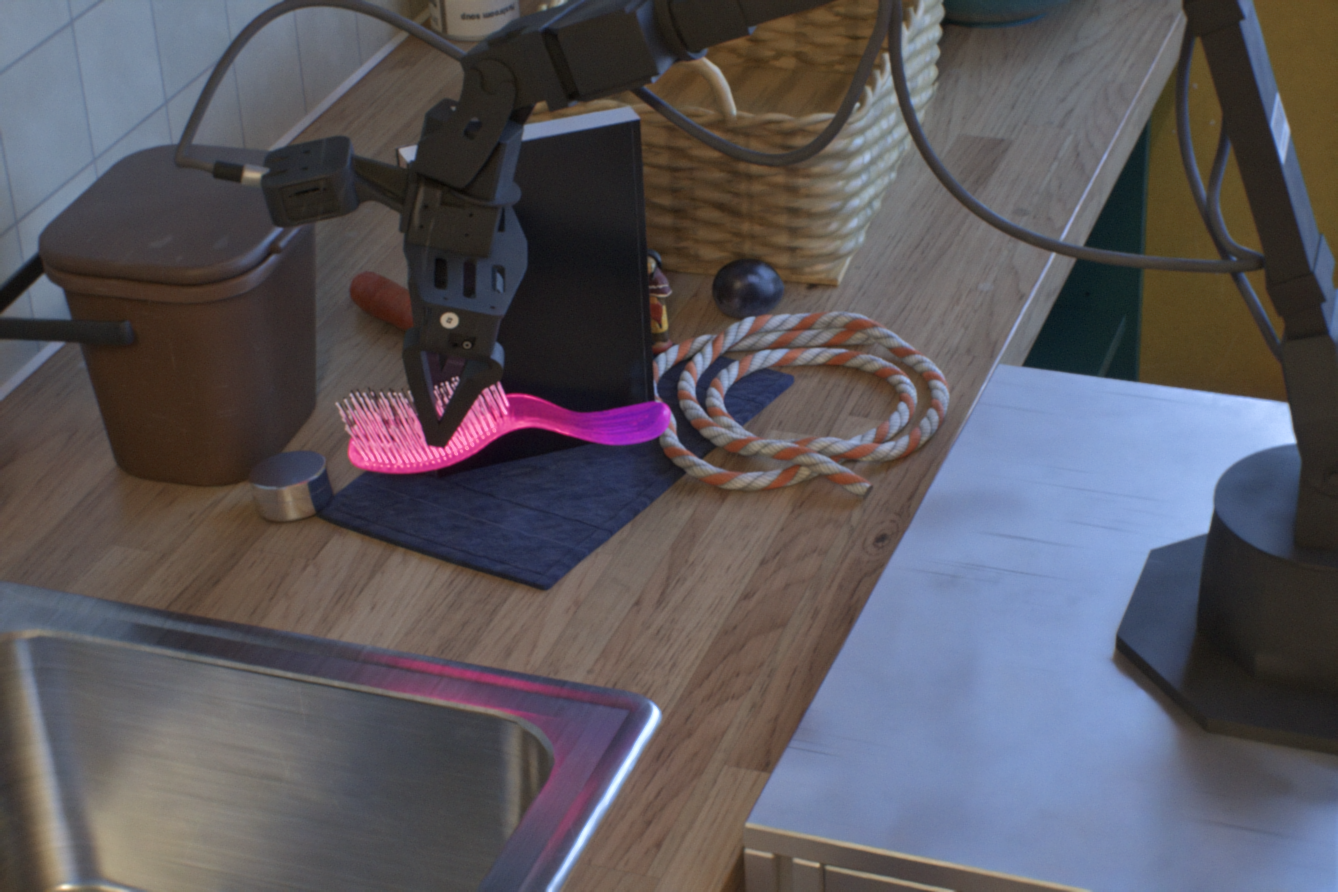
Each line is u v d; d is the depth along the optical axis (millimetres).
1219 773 1368
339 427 1766
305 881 1591
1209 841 1323
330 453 1739
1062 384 1707
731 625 1556
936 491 1606
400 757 1527
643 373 1714
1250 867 1306
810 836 1340
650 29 1361
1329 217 2584
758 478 1671
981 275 1909
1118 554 1541
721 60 2228
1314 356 1352
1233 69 1302
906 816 1349
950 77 2205
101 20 1874
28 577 1630
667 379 1794
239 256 1619
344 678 1524
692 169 1880
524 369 1683
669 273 1932
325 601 1595
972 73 2210
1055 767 1378
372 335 1872
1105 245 2650
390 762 1531
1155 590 1492
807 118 1831
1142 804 1350
